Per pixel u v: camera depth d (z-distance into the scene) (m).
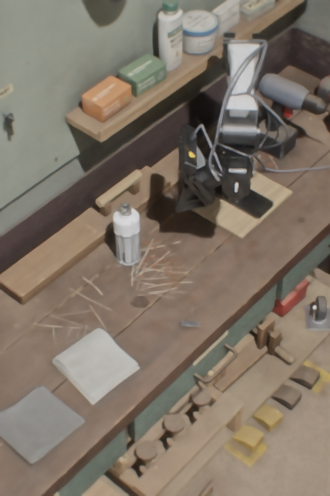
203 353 1.971
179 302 1.977
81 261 2.063
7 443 1.727
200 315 1.951
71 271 2.042
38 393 1.809
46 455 1.716
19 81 1.760
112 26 1.898
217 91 2.396
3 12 1.635
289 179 2.252
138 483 2.274
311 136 2.367
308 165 2.288
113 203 2.148
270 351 2.668
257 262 2.058
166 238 2.113
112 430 1.765
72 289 2.005
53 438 1.734
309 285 2.884
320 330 2.758
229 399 2.446
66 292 1.999
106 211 2.104
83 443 1.734
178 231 2.128
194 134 1.818
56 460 1.709
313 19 2.486
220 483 2.643
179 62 2.038
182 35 2.040
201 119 2.404
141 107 1.935
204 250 2.085
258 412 2.788
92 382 1.825
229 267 2.048
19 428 1.731
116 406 1.792
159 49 1.996
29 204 2.012
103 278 2.027
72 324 1.936
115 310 1.962
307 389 2.869
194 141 1.835
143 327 1.929
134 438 1.919
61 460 1.709
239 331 2.077
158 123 2.250
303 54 2.580
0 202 1.900
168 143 2.334
